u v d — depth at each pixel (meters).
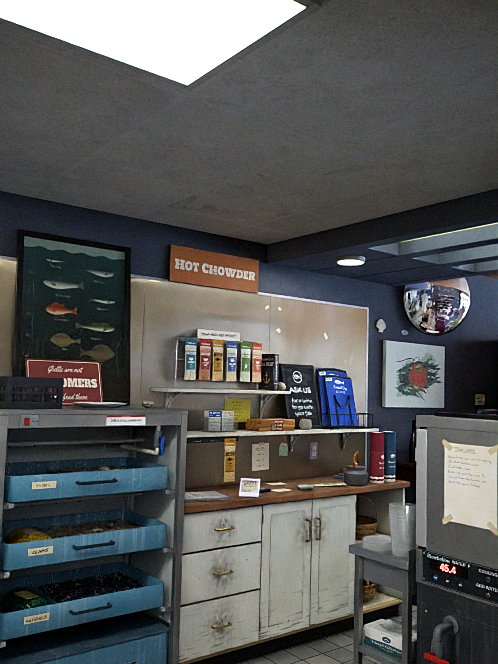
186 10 1.604
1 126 2.408
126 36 1.733
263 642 3.637
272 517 3.629
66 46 1.789
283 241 4.166
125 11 1.616
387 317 5.014
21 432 3.229
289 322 4.384
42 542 2.775
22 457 3.226
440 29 1.677
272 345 4.281
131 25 1.679
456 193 3.068
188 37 1.730
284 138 2.446
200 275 3.932
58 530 3.167
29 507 3.235
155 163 2.767
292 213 3.507
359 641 2.497
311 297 4.524
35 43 1.804
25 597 2.881
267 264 4.291
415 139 2.420
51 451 3.318
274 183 2.995
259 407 4.188
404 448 5.064
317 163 2.710
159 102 2.162
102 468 3.117
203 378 3.799
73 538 2.861
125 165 2.804
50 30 1.714
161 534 3.132
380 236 3.515
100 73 1.970
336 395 4.519
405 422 5.086
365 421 4.800
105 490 2.965
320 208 3.393
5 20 1.668
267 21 1.643
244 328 4.144
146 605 3.064
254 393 4.169
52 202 3.401
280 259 4.176
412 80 1.958
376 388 4.896
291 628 3.679
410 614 2.330
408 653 2.313
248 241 4.201
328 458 4.548
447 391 5.443
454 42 1.738
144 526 3.325
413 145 2.480
